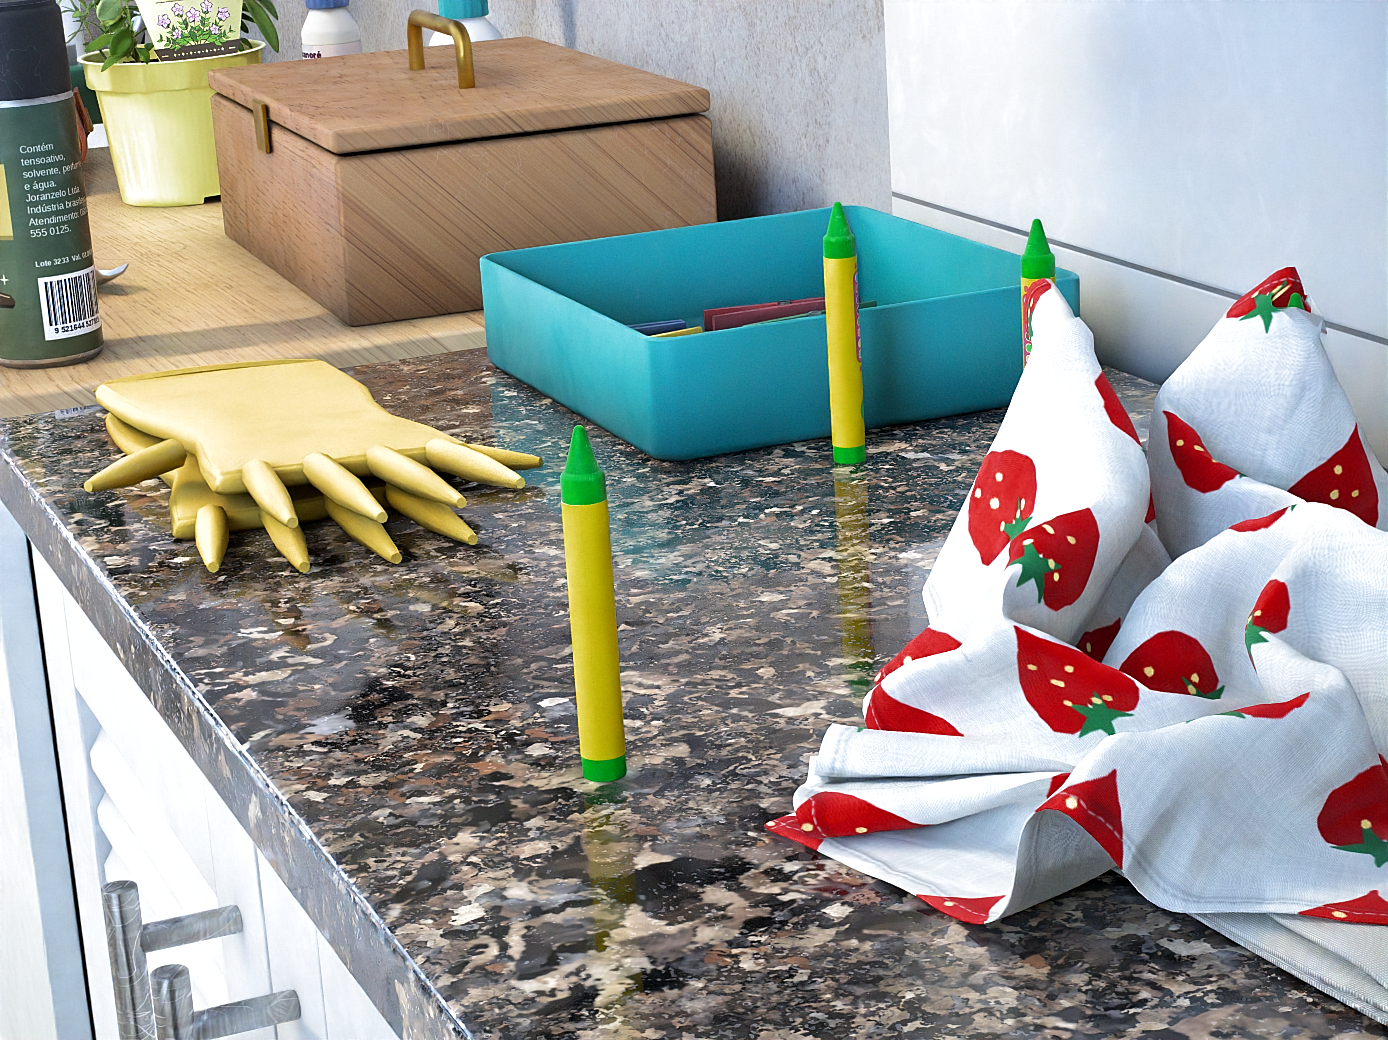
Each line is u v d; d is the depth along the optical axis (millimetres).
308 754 827
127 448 1158
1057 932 680
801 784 781
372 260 1433
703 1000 656
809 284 1348
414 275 1443
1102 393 829
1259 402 870
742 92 1579
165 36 1788
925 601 871
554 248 1294
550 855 744
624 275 1310
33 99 1357
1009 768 750
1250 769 681
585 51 1799
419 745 828
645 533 1022
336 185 1420
